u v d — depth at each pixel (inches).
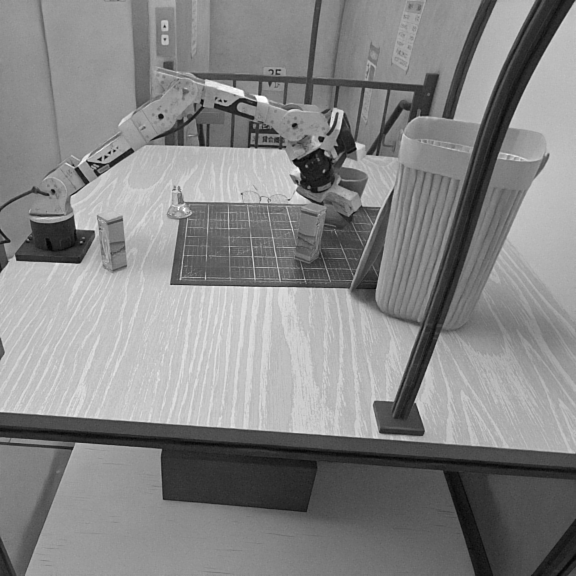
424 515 52.57
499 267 43.67
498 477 55.63
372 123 118.47
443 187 29.45
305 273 42.05
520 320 37.32
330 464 57.68
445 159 28.37
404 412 28.37
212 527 51.43
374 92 116.64
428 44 82.25
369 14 124.76
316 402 30.42
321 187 41.16
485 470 29.49
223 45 170.39
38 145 98.22
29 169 101.55
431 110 79.52
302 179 41.26
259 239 46.85
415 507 53.32
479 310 38.19
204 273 42.09
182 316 37.46
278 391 31.18
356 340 35.14
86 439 31.23
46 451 71.38
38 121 95.12
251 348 34.50
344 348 34.46
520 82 17.63
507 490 53.50
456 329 36.21
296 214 51.20
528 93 45.88
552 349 34.65
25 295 39.62
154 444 30.91
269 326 36.46
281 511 52.90
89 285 40.79
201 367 32.96
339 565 48.37
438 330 24.72
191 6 94.89
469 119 57.27
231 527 51.43
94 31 82.79
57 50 85.16
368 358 33.62
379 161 65.47
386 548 49.72
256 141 86.82
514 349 34.53
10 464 69.62
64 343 34.90
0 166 101.53
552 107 42.27
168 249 45.56
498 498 55.28
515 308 38.58
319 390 31.24
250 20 164.44
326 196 41.83
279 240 46.70
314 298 39.29
